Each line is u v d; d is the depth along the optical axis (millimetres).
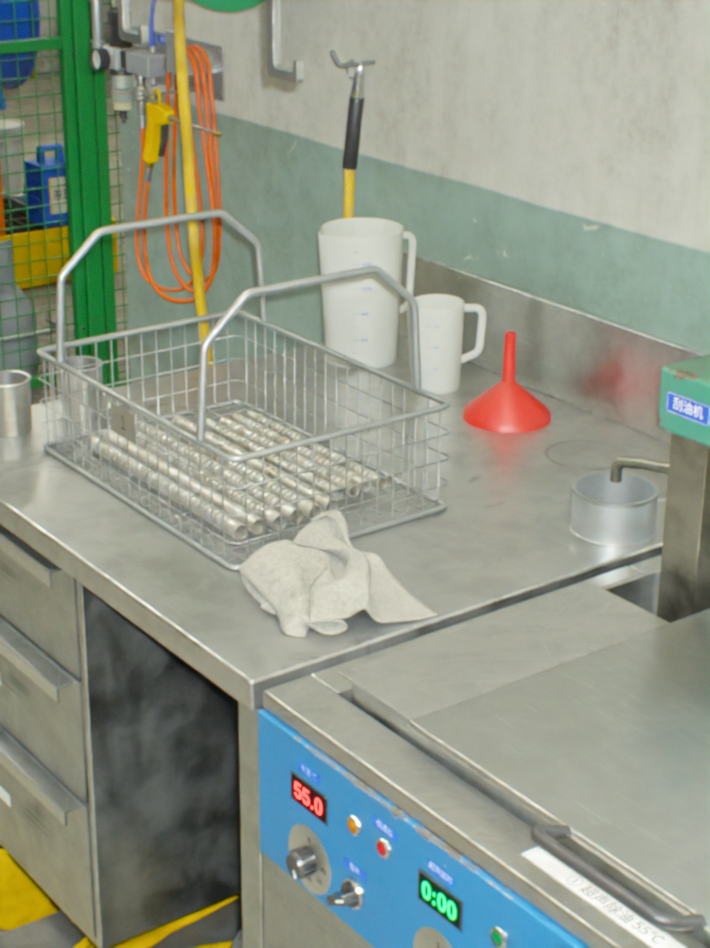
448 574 1972
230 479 2169
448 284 2664
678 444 1827
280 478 1967
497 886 1459
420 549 2034
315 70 2965
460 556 2017
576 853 1469
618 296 2487
